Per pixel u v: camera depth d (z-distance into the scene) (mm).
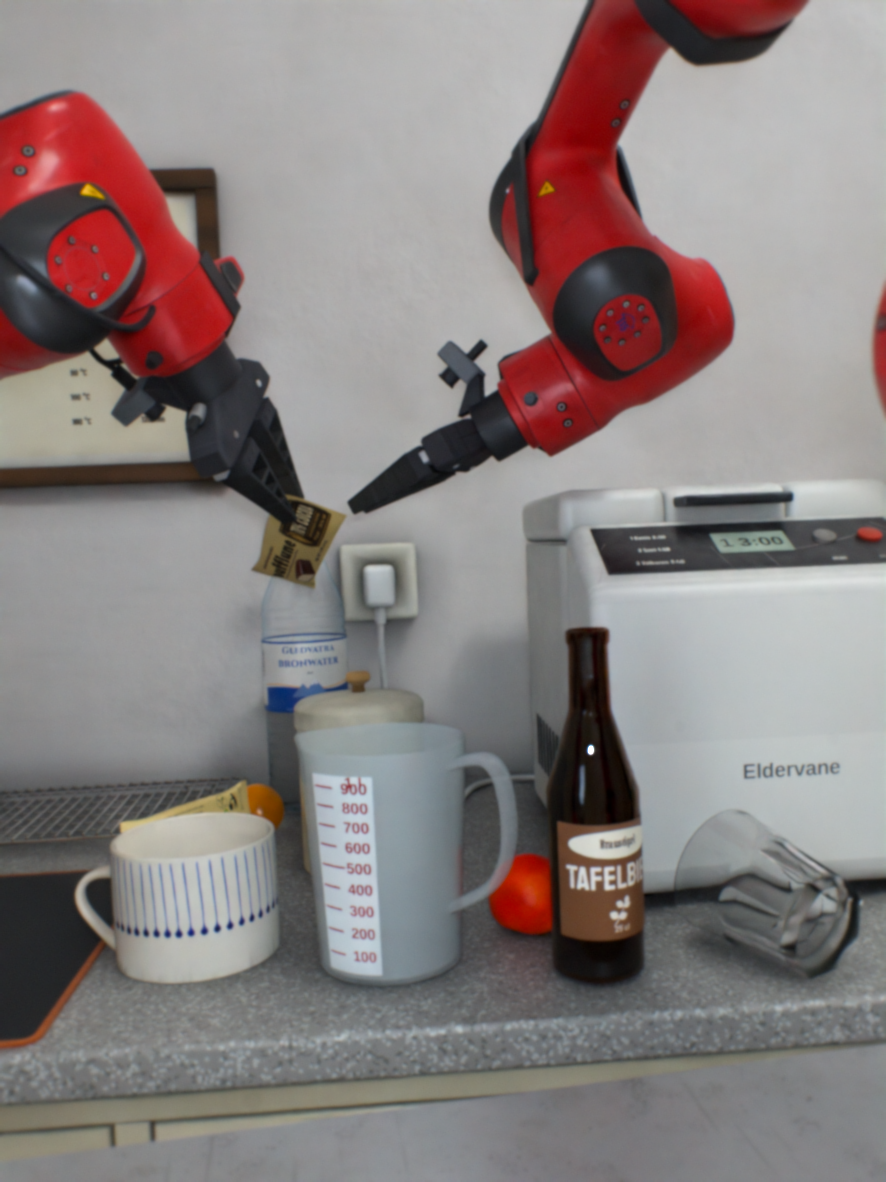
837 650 728
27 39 1096
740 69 1145
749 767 722
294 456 1137
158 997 618
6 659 1129
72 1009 606
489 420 810
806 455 1174
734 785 721
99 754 1141
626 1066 584
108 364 759
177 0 1103
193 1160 457
